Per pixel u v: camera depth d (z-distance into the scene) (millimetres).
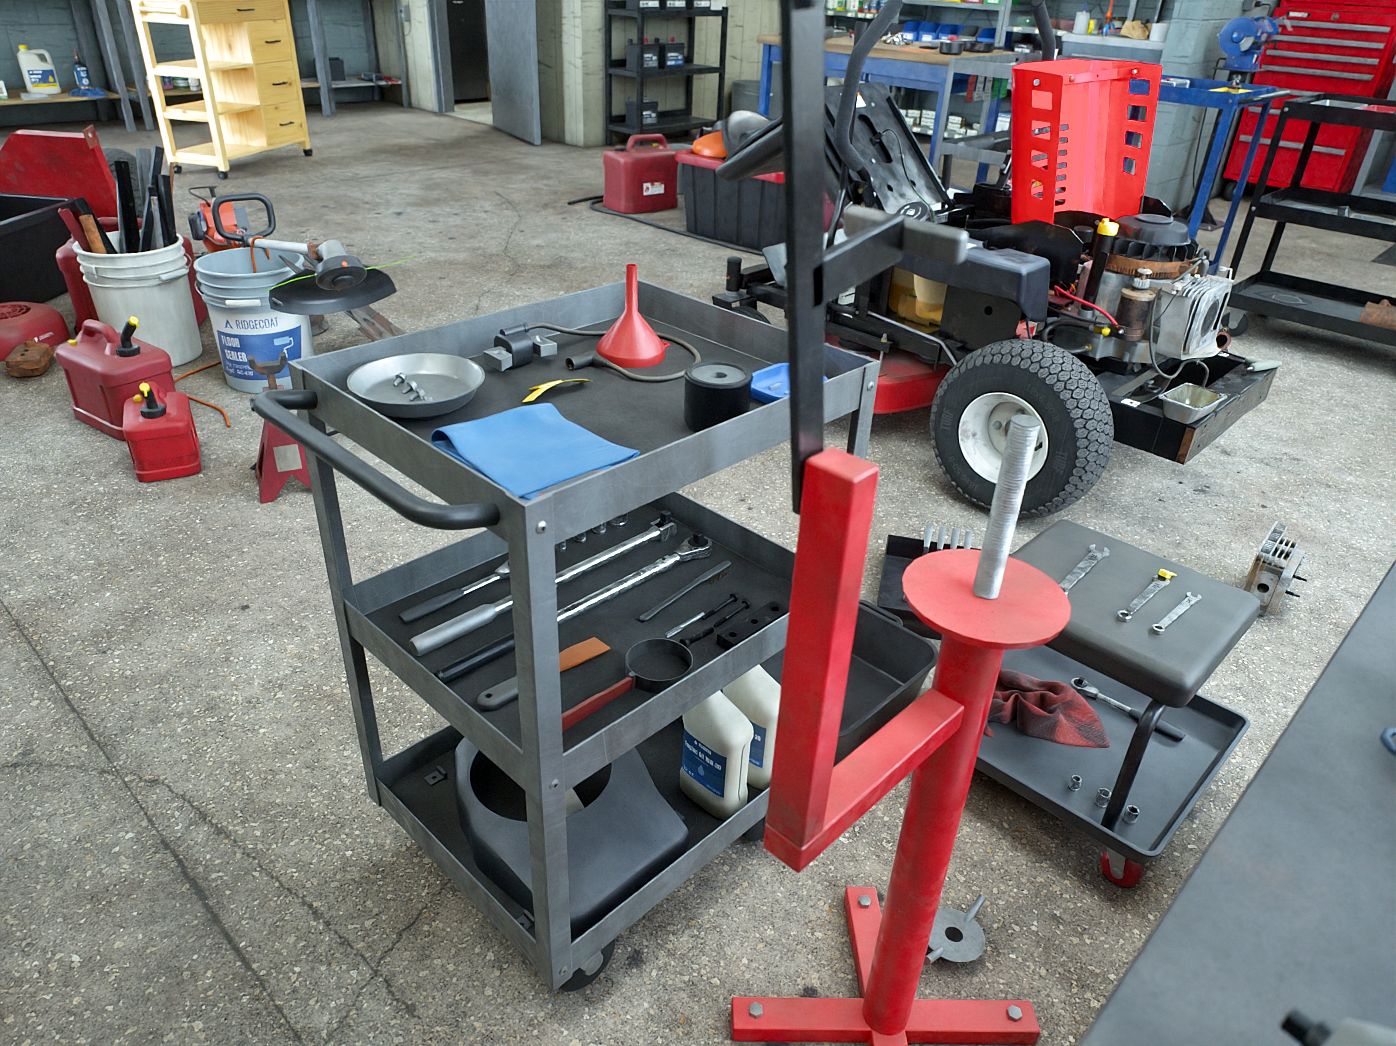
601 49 6529
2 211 3642
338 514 1191
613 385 1179
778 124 2829
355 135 6769
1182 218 5527
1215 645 1361
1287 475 2737
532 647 895
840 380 1104
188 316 3073
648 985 1308
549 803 1009
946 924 1376
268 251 2968
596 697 1123
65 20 6540
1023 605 895
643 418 1099
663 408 1126
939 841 1045
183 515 2302
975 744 979
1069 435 2223
